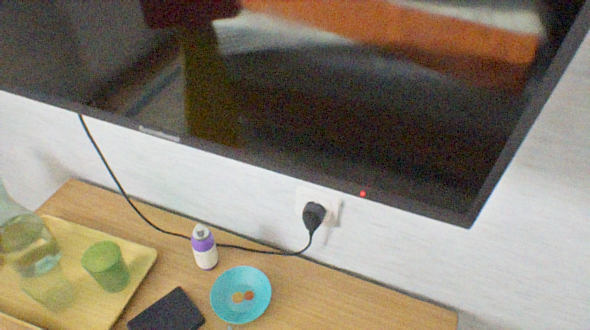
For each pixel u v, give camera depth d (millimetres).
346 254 777
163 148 765
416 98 308
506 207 551
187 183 818
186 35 351
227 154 445
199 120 422
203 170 765
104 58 412
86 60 425
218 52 350
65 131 860
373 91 318
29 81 493
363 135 353
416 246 681
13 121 917
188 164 770
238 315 717
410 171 361
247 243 840
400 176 370
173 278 779
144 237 846
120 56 401
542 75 262
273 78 347
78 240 830
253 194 757
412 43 280
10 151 1035
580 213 513
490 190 343
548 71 260
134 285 759
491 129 302
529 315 694
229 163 719
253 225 833
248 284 767
